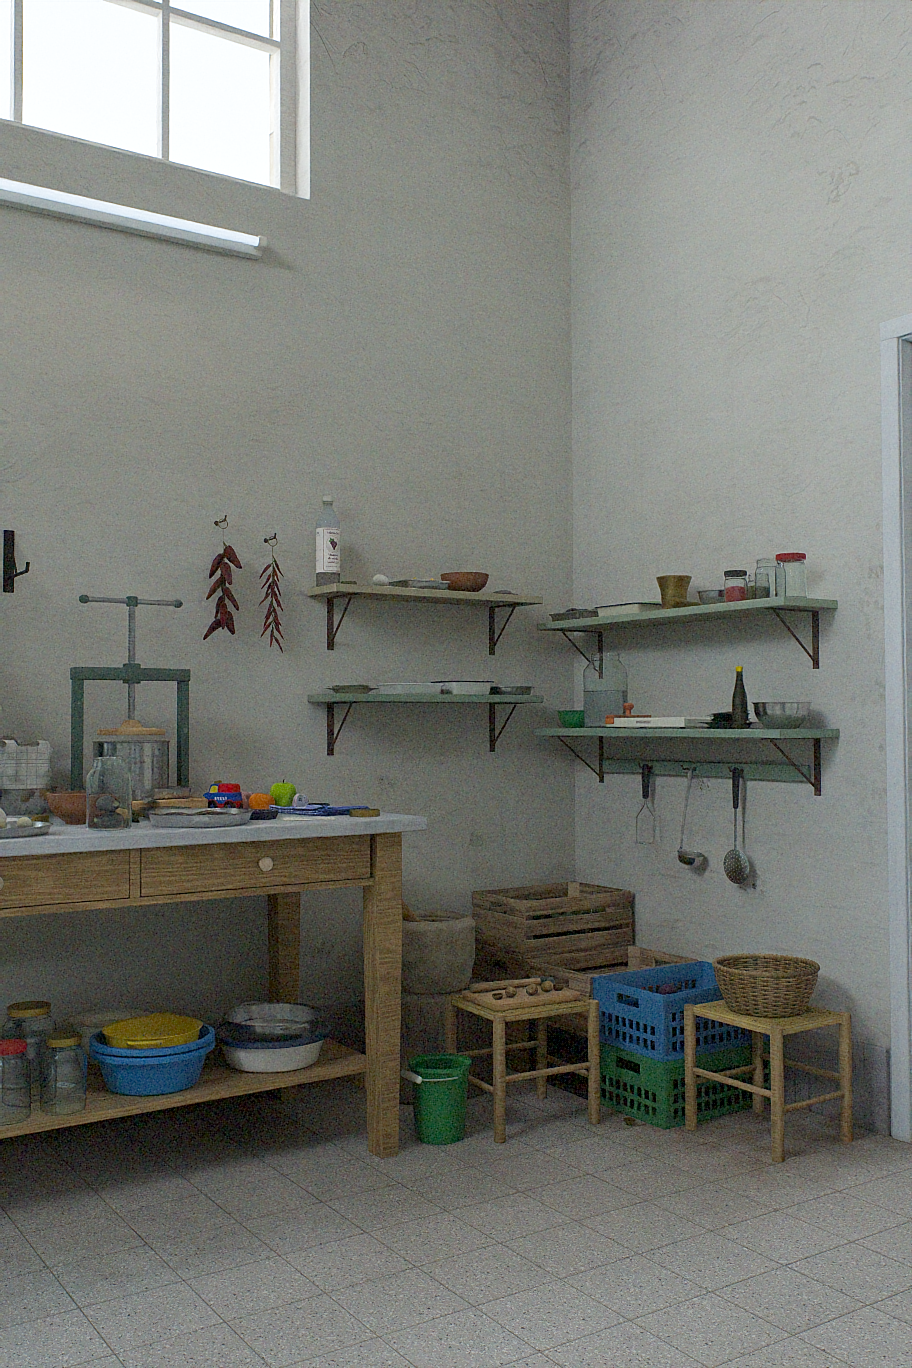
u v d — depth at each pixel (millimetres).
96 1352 2210
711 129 3954
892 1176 3040
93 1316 2343
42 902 2736
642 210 4219
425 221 4194
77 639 3509
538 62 4480
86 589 3528
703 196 3979
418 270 4173
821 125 3587
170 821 2924
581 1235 2699
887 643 3355
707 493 3944
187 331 3717
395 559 4090
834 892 3507
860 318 3462
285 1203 2886
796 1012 3271
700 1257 2587
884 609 3365
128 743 3299
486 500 4298
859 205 3471
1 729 3389
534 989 3445
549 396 4463
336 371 3990
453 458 4228
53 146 3514
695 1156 3184
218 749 3731
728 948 3841
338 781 3950
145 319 3646
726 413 3881
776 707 3446
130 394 3615
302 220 3939
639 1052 3476
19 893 2710
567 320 4519
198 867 2936
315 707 3913
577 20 4527
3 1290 2453
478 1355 2192
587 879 4408
